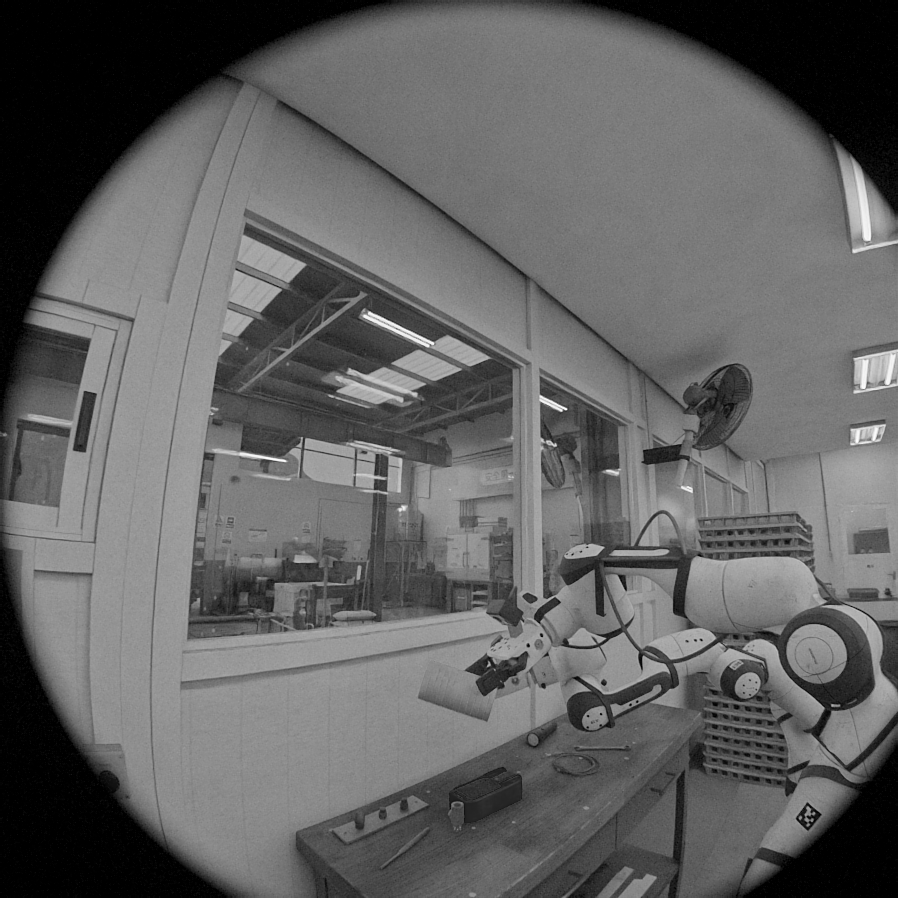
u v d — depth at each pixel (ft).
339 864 2.273
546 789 3.282
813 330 6.727
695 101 3.128
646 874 4.368
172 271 2.567
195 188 2.688
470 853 2.461
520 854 2.450
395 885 2.124
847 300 5.766
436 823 2.793
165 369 2.452
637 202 4.378
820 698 1.437
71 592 2.007
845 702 1.390
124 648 2.121
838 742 1.419
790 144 3.368
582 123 3.474
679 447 7.716
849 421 11.345
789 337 7.029
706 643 3.287
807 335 6.908
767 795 3.850
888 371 7.610
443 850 2.486
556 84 3.110
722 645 3.490
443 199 4.417
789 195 4.022
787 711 3.344
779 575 1.779
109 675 2.036
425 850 2.479
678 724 4.564
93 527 2.122
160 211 2.505
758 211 4.324
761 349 7.536
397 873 2.235
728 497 14.058
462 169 4.023
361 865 2.284
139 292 2.408
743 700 3.106
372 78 3.037
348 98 3.207
